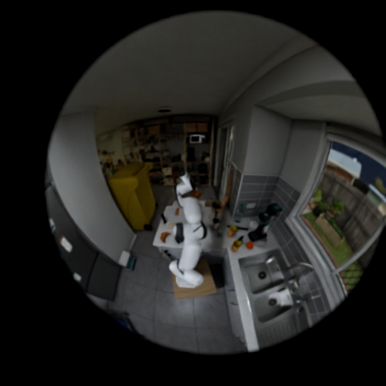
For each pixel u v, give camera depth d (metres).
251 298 0.401
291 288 0.385
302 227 0.664
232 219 1.221
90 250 0.333
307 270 0.395
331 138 0.339
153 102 1.080
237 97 0.959
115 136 2.500
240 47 0.187
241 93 0.819
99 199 0.726
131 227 1.528
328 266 0.246
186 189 0.780
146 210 1.688
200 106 1.659
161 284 0.849
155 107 1.374
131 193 1.245
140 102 0.918
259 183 1.018
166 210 1.240
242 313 0.286
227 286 0.777
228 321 0.430
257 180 0.995
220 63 0.371
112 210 0.974
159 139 2.586
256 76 0.454
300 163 0.699
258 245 0.883
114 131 2.382
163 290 0.768
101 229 0.659
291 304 0.240
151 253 1.289
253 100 0.617
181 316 0.443
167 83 0.609
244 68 0.399
